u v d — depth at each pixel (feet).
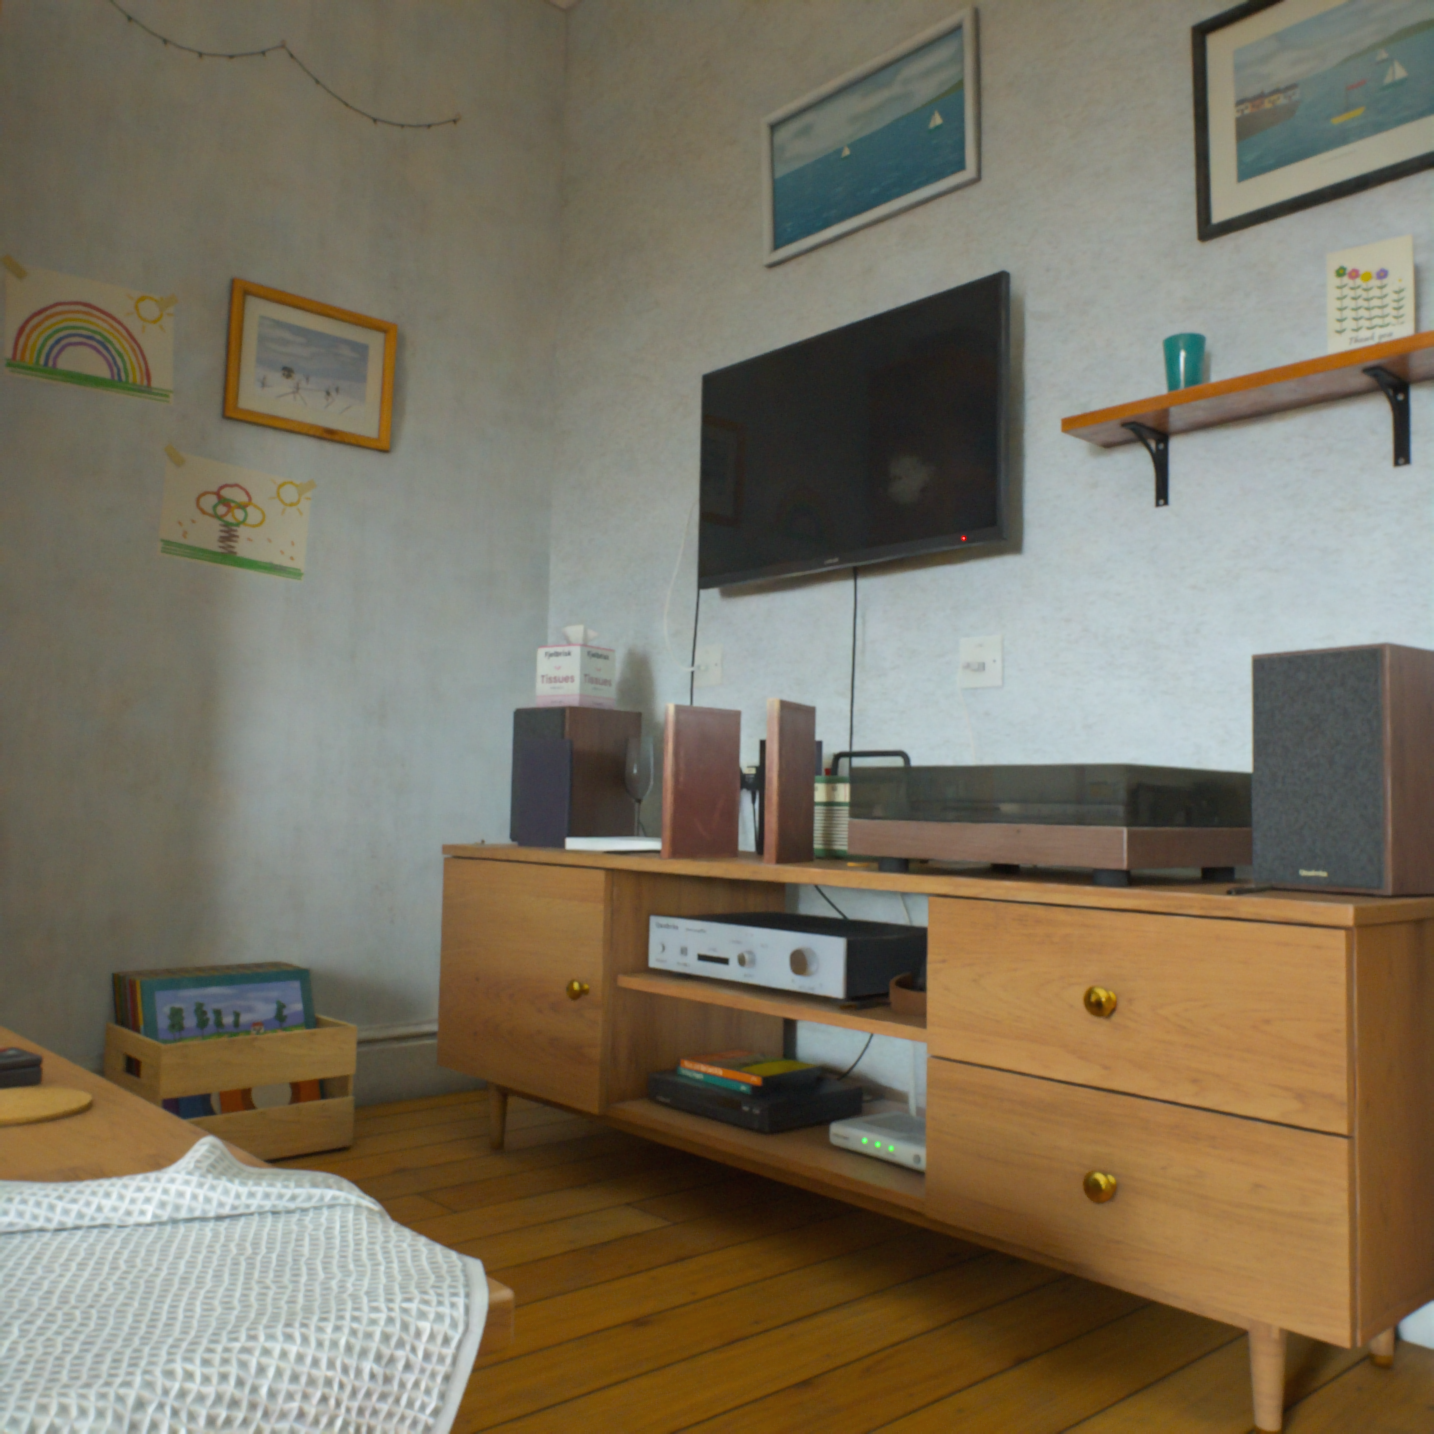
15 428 7.772
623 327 9.794
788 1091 6.638
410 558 9.500
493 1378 4.793
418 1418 1.719
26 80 7.882
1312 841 4.700
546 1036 7.292
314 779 8.947
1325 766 4.676
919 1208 5.386
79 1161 2.468
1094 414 6.267
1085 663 6.690
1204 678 6.207
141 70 8.340
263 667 8.735
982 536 6.839
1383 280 5.407
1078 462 6.793
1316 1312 4.131
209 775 8.468
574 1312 5.434
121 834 8.091
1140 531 6.504
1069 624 6.774
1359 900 4.337
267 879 8.701
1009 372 6.841
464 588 9.793
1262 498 6.050
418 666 9.512
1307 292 5.951
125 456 8.188
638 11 9.895
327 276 9.144
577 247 10.307
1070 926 4.871
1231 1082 4.380
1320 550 5.837
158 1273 1.874
